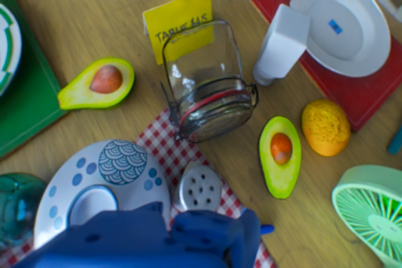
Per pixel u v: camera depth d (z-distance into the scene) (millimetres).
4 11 276
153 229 53
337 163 286
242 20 346
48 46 293
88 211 148
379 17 351
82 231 50
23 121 252
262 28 346
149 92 288
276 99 307
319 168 281
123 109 277
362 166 218
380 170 199
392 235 206
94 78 240
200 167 168
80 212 148
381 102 318
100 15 319
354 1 362
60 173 164
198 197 160
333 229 258
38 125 253
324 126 263
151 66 301
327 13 357
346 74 304
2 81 247
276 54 245
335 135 261
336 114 268
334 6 364
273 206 259
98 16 318
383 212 199
